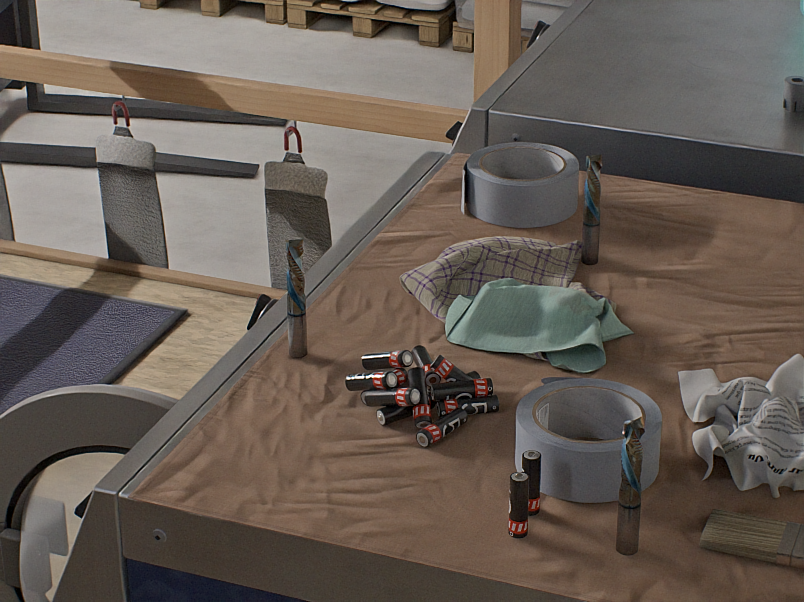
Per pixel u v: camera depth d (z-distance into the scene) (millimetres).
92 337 3801
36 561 2355
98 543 1471
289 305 1600
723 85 2194
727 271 1765
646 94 2171
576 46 2315
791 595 1318
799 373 1549
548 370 1601
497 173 1918
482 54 3563
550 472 1419
